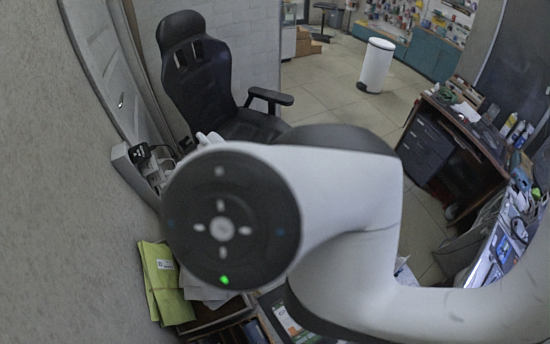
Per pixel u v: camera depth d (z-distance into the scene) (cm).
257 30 132.7
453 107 103.5
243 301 37.6
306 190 8.9
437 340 6.7
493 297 5.9
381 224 11.8
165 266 36.4
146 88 117.2
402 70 301.5
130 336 18.6
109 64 68.2
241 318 46.9
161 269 34.9
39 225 12.9
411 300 10.8
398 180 12.5
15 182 10.7
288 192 8.4
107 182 34.2
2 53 7.5
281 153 10.0
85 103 32.0
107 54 64.2
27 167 13.1
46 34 16.9
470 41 89.9
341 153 12.3
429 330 7.5
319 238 9.4
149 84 123.1
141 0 82.1
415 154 143.7
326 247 12.6
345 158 11.8
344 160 11.6
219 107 123.3
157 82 126.9
